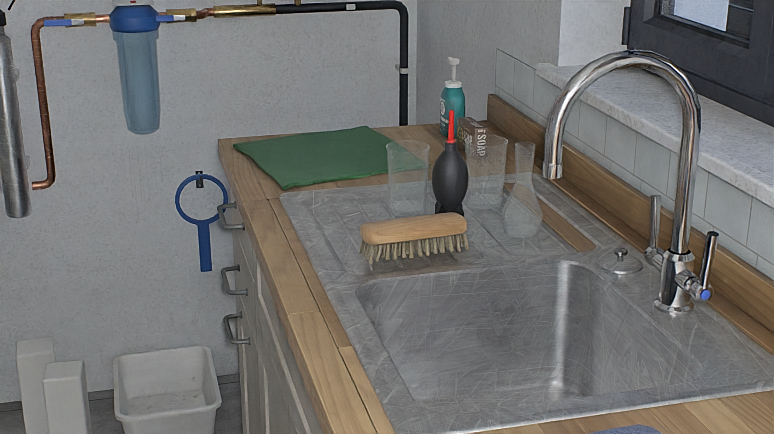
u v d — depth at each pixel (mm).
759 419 1177
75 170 2823
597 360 1565
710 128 1600
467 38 2518
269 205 1840
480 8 2411
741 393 1228
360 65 2926
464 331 1592
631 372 1464
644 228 1693
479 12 2420
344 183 1954
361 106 2966
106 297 2964
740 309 1444
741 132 1579
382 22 2901
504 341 1614
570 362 1634
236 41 2817
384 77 2955
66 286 2924
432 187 1753
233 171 2022
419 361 1587
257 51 2840
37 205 2829
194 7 2760
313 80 2906
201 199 2938
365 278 1536
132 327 3013
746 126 1611
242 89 2864
